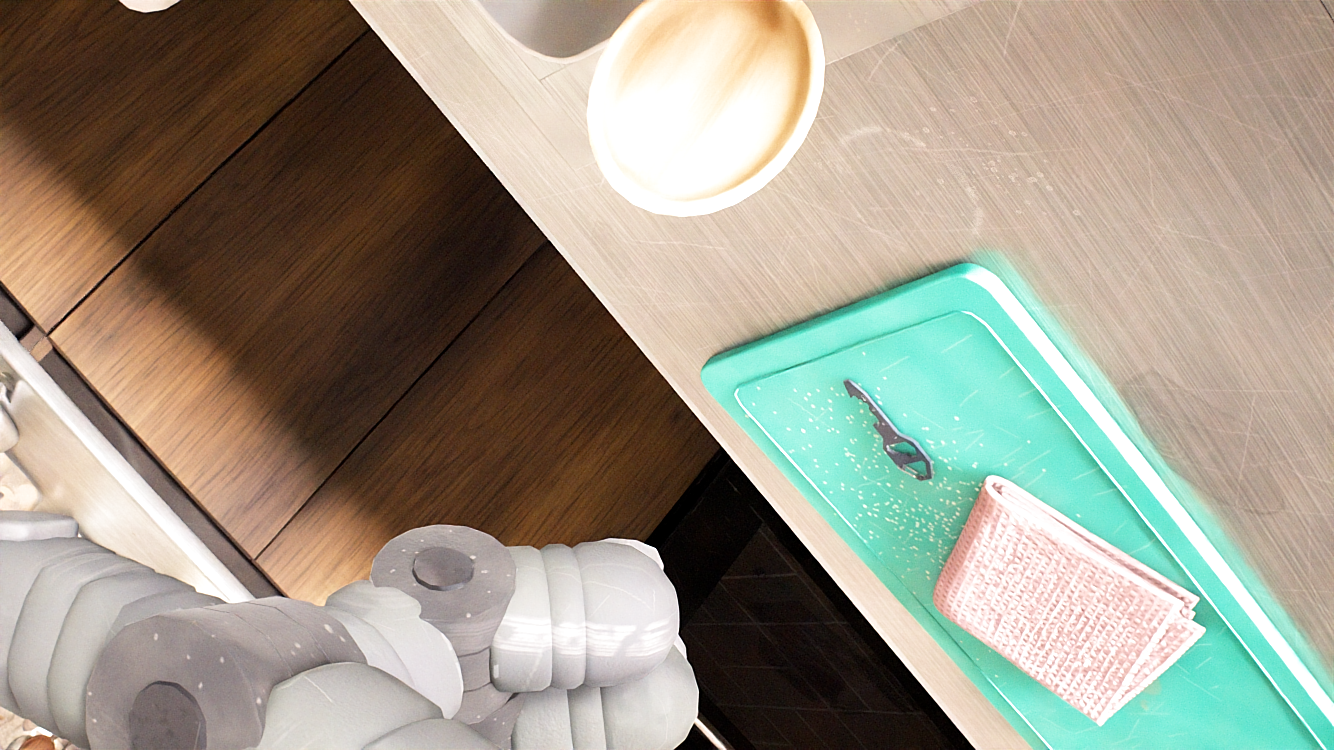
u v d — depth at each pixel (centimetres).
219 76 235.9
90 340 221.5
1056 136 75.2
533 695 18.1
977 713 117.5
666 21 45.5
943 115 78.7
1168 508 87.3
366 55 248.9
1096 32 69.5
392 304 246.7
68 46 224.0
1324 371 74.8
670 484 268.7
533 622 16.6
